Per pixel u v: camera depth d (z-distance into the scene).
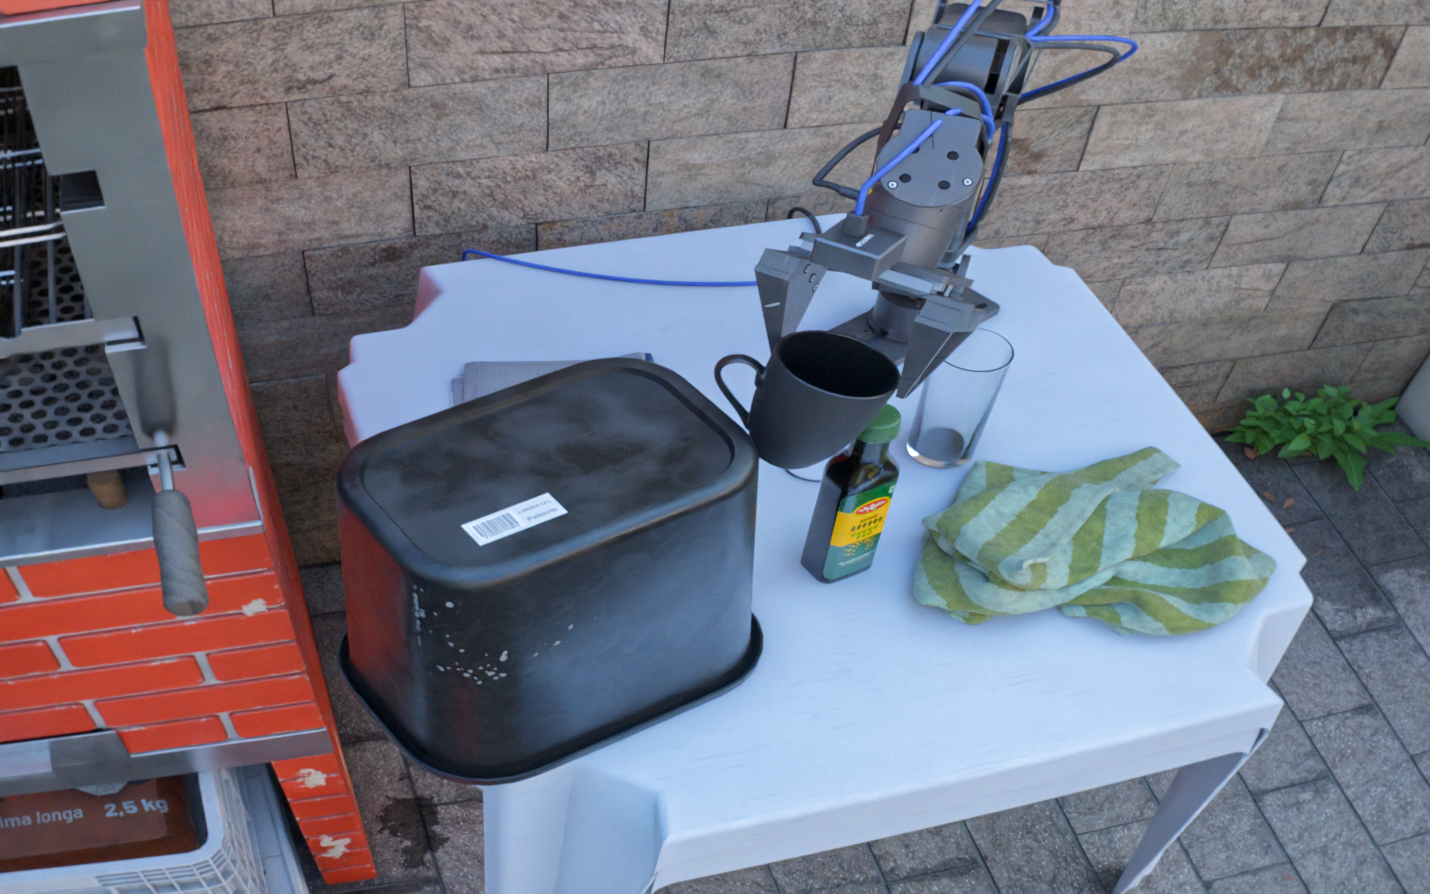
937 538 1.387
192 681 1.394
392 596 1.065
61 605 1.244
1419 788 2.082
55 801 1.686
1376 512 2.455
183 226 0.968
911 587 1.380
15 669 1.309
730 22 1.599
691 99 1.680
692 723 1.268
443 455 1.084
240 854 1.630
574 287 1.633
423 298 1.676
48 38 0.786
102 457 1.113
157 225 0.928
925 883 1.953
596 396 1.132
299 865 1.910
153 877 1.498
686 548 1.096
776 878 1.949
